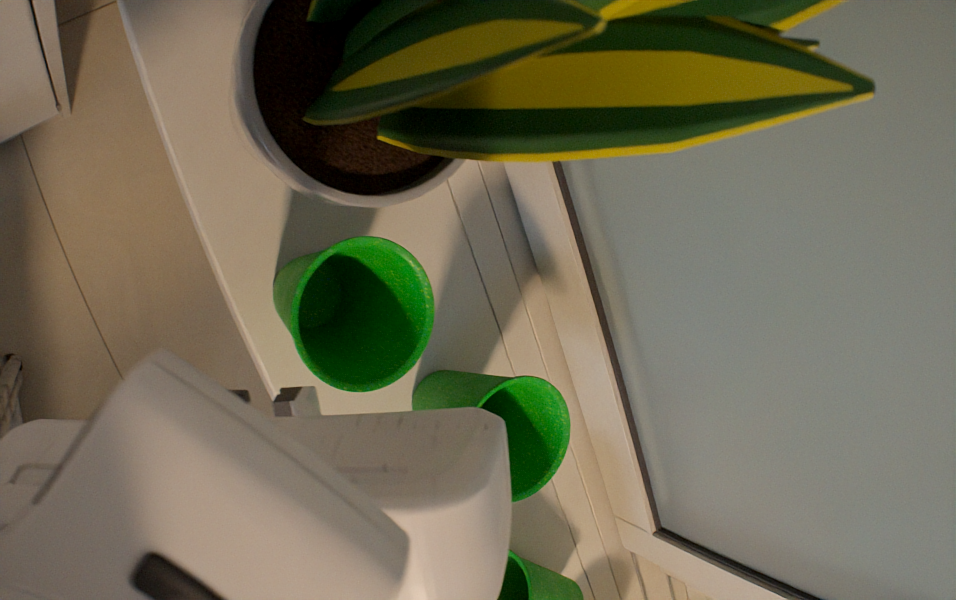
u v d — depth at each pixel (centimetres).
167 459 10.8
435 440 21.4
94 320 96.1
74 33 88.2
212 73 40.8
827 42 28.5
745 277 39.7
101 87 92.3
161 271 101.7
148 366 11.2
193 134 40.7
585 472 62.4
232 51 41.3
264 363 45.1
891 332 32.4
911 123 26.8
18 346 89.0
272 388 45.7
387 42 27.2
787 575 47.8
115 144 95.0
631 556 67.6
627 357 53.0
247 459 11.2
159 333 102.5
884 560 38.7
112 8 91.0
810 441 40.6
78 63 89.4
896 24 25.1
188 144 40.6
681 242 42.8
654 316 48.2
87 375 96.1
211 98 41.0
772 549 48.1
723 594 54.7
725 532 52.3
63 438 21.9
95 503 10.5
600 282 51.6
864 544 39.7
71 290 93.5
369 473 20.2
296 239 45.5
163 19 38.4
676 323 46.6
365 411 49.7
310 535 11.4
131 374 11.0
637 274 47.7
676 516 57.2
